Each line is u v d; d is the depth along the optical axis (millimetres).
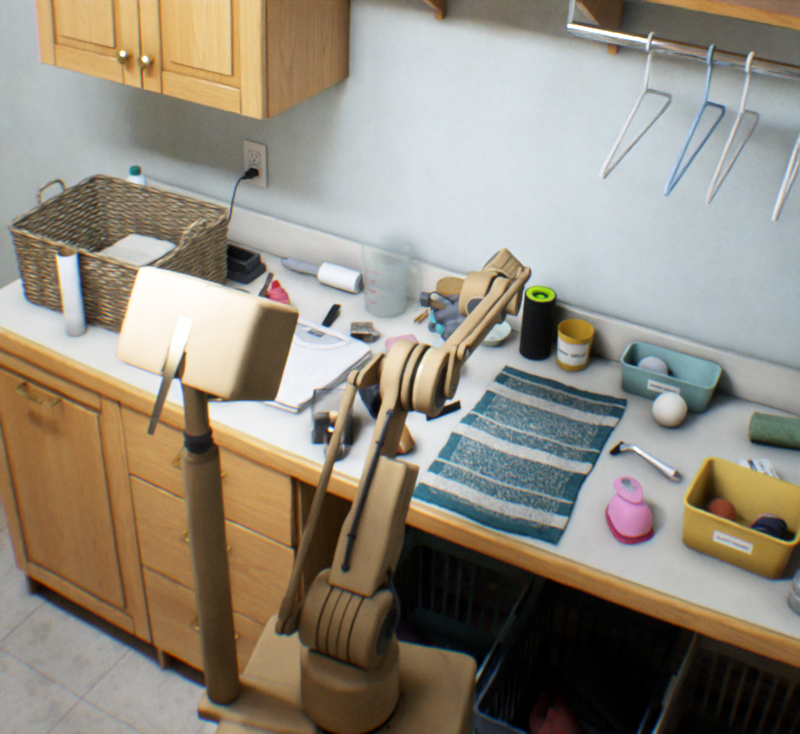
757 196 2035
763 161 2006
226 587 1392
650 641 2547
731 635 1611
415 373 1505
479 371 2219
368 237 2492
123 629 2562
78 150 2843
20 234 2230
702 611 1627
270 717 1461
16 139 2950
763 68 1638
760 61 1641
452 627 2617
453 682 1559
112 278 2171
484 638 2584
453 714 1504
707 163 2058
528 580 2382
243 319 1202
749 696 2458
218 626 1406
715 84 1996
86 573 2417
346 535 1445
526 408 2103
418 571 2601
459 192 2335
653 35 1711
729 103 1997
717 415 2123
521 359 2271
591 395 2155
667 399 2055
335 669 1418
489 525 1785
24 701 2322
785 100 1946
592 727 2185
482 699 2069
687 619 1638
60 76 2776
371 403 1995
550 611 2439
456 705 1519
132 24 2148
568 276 2287
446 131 2296
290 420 2019
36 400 2179
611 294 2255
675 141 2072
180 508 2139
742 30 1937
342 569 1426
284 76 2113
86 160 2842
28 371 2216
